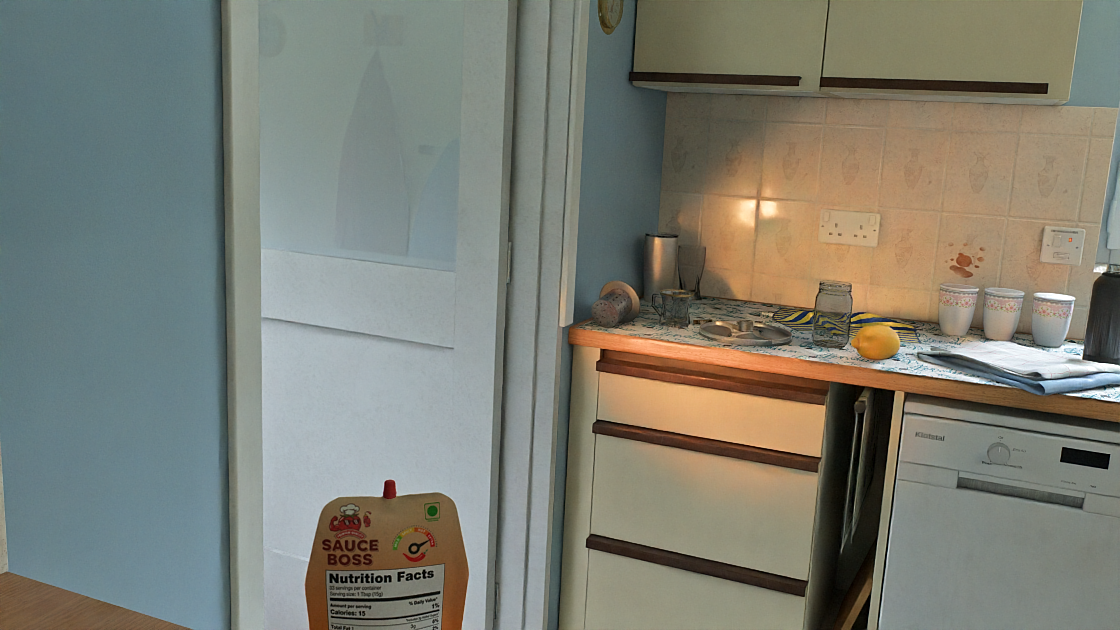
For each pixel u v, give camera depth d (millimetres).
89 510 1024
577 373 2224
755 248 2611
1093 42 2239
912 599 1992
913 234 2449
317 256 2320
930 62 2096
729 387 2061
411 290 2220
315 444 2428
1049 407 1824
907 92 2123
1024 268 2361
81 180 966
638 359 2180
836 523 2489
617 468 2221
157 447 1101
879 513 2562
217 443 1190
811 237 2548
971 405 1933
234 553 1228
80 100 954
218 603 1226
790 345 2109
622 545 2226
